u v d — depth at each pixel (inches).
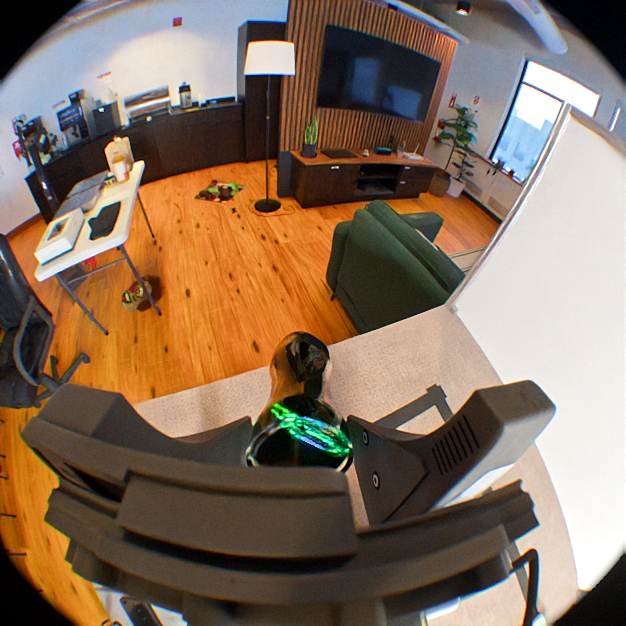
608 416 8.86
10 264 20.75
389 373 20.10
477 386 19.91
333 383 19.16
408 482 2.36
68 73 37.30
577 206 9.67
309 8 36.57
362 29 46.77
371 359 20.73
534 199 12.94
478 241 100.55
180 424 15.75
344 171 84.50
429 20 57.69
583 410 11.41
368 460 3.83
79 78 44.49
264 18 65.06
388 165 99.58
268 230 84.41
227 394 17.68
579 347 11.92
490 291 19.93
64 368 45.41
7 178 50.58
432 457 2.03
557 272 12.95
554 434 14.20
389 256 36.91
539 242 13.82
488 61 68.69
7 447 25.76
